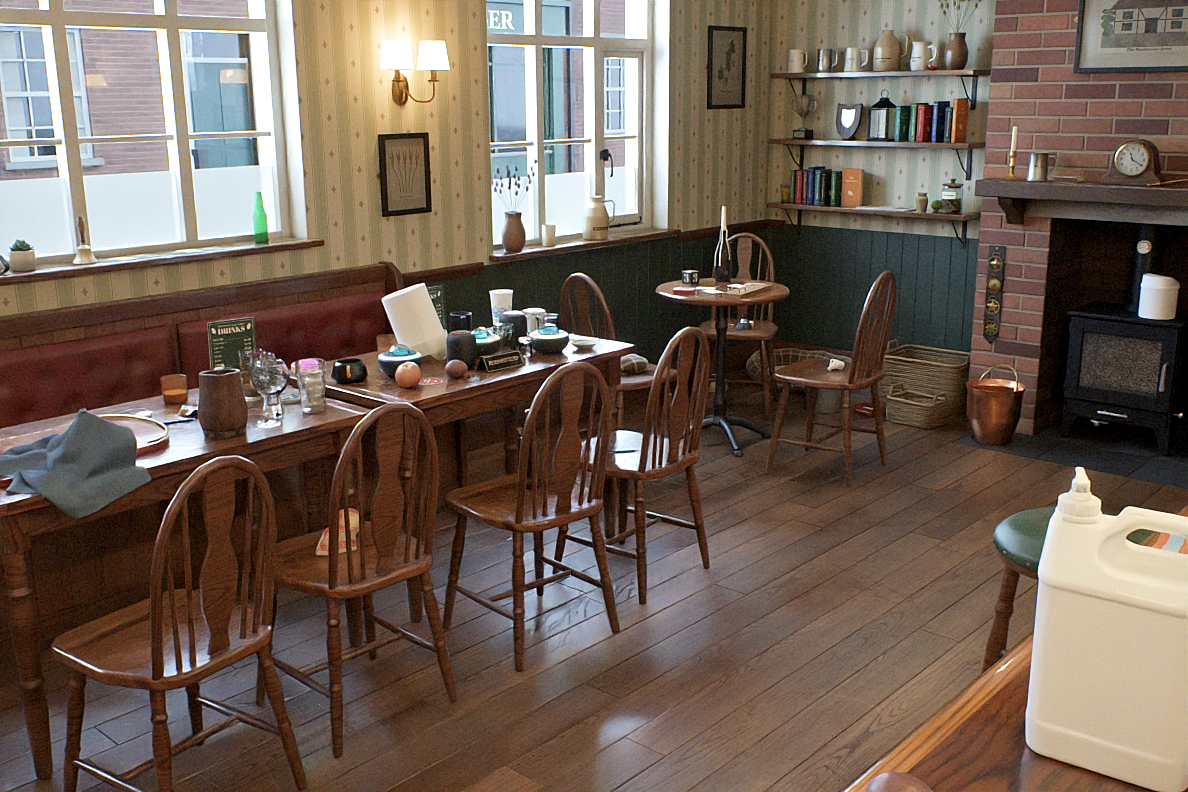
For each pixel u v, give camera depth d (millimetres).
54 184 4076
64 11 3975
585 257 5939
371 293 4872
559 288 5834
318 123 4655
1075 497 1078
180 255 4243
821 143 6487
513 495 3591
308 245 4629
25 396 3867
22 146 3969
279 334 4550
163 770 2526
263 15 4537
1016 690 1226
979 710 1188
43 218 4067
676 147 6335
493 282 5496
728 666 3454
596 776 2907
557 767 2947
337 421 3340
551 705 3244
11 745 3070
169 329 4217
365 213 4893
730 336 5937
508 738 3081
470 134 5246
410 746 3048
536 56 5618
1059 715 1083
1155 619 1014
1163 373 5232
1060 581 1056
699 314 6732
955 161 6220
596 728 3125
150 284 4243
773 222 7029
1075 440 5620
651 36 6206
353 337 4814
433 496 3084
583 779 2894
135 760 2995
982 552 4280
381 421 2874
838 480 5080
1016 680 1247
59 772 2946
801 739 3063
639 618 3773
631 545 4377
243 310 4461
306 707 3246
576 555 4288
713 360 6875
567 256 5840
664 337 6525
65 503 2764
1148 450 5455
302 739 3085
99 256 4199
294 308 4595
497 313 4486
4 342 3828
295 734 3110
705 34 6363
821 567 4160
